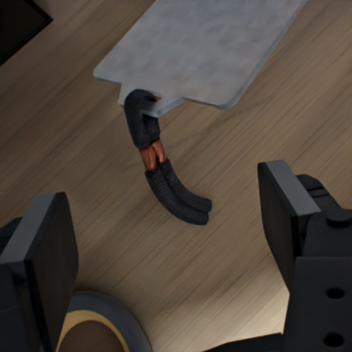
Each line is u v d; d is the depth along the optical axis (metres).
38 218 0.115
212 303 0.197
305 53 0.214
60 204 0.126
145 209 0.206
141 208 0.206
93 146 0.213
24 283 0.097
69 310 0.189
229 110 0.212
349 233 0.093
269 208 0.129
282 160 0.136
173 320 0.197
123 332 0.185
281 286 0.196
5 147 0.216
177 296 0.198
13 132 0.217
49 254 0.110
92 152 0.213
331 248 0.089
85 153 0.213
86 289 0.202
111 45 0.222
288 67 0.214
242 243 0.200
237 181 0.206
